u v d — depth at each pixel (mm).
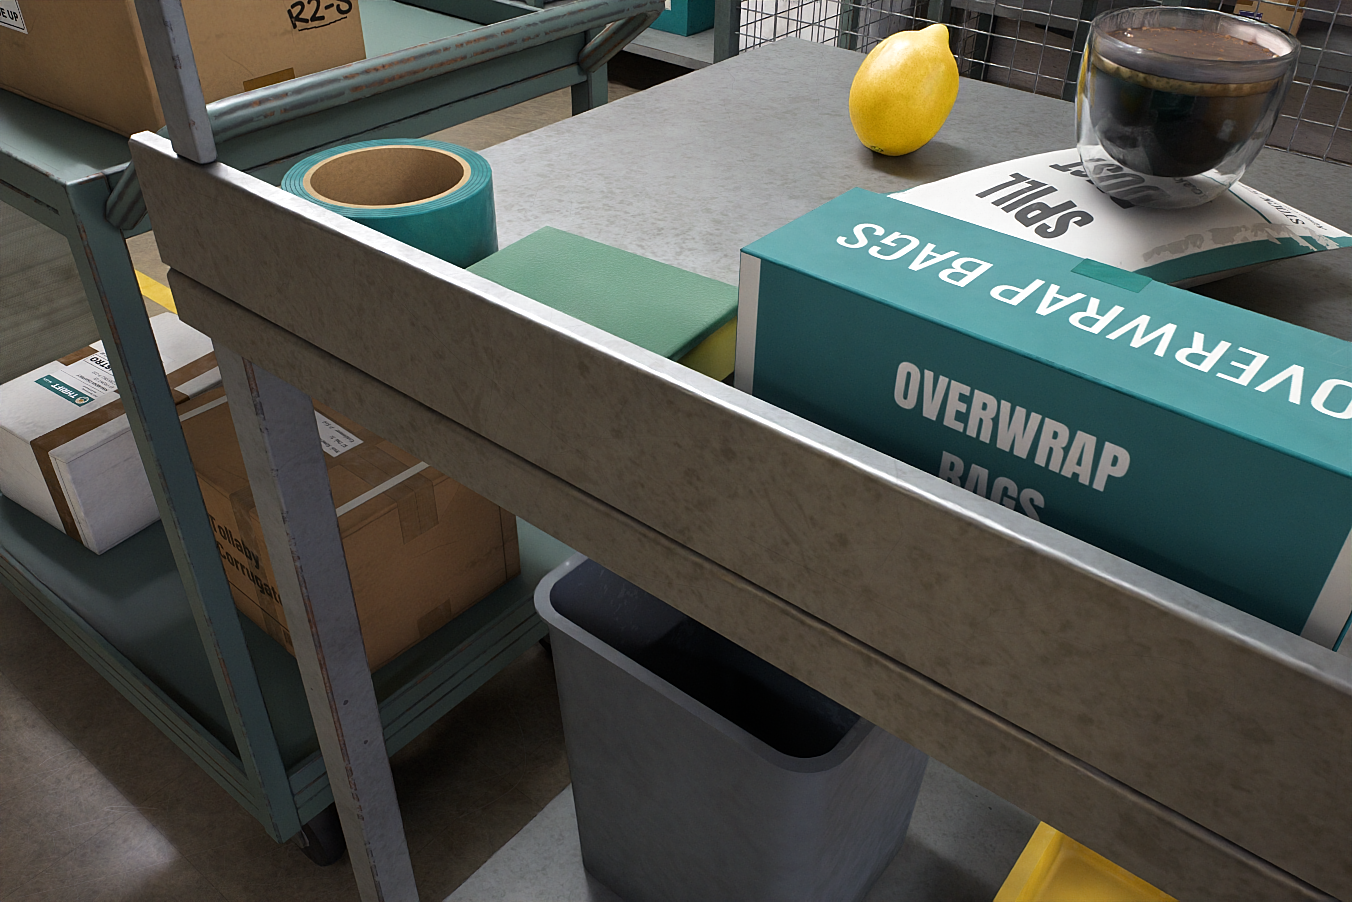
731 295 483
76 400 1424
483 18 1130
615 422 397
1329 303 573
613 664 792
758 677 1123
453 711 1443
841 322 348
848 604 363
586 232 624
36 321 1747
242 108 671
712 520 388
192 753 1199
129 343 790
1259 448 279
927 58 687
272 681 1243
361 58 949
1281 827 295
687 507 393
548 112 3287
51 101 904
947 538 323
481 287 420
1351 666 271
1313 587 286
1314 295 580
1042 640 318
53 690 1458
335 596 714
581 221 636
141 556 1406
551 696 1467
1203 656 286
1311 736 277
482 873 1032
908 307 331
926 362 333
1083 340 317
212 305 563
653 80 3547
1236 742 292
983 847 1065
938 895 1023
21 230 1682
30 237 1696
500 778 1360
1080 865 1047
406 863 896
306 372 531
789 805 755
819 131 762
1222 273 555
